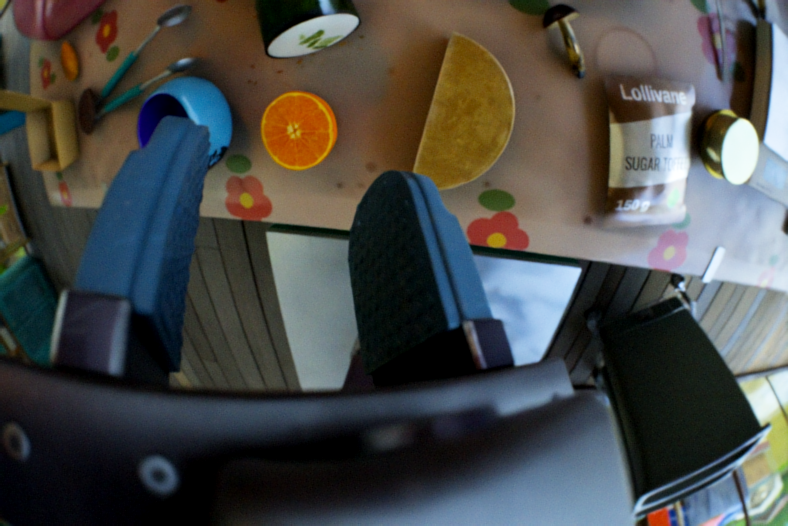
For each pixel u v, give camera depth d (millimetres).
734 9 115
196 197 63
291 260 552
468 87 217
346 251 524
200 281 1536
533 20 201
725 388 591
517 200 289
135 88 248
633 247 291
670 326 928
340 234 532
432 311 62
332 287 570
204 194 336
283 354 1732
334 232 537
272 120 249
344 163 296
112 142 311
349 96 261
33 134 274
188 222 56
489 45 220
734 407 516
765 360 1276
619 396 909
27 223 1732
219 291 1545
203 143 53
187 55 246
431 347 65
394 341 71
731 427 478
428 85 247
